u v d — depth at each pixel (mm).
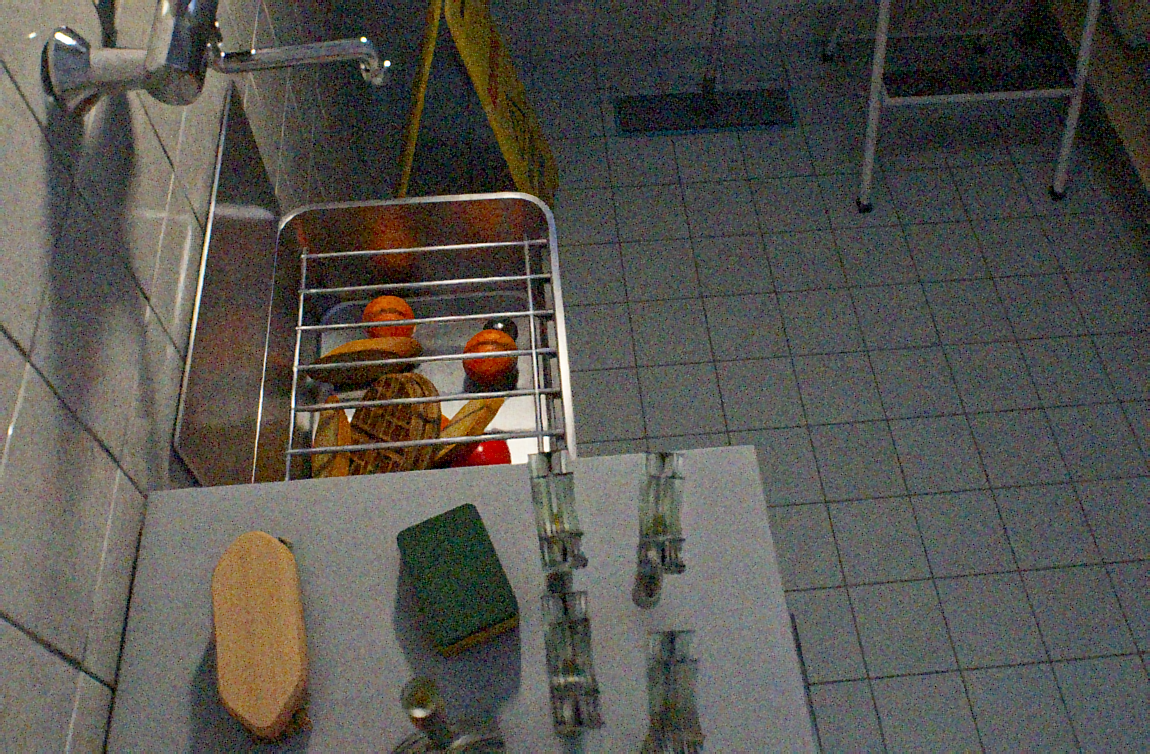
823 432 1826
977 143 2240
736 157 2202
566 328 1941
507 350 1331
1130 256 2069
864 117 2281
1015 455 1808
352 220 1315
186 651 721
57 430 663
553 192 2072
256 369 1122
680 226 2089
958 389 1883
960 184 2170
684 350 1919
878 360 1915
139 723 693
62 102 687
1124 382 1898
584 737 693
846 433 1826
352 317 1432
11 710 583
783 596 752
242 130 1130
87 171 736
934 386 1885
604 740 693
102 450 730
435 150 2195
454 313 1439
